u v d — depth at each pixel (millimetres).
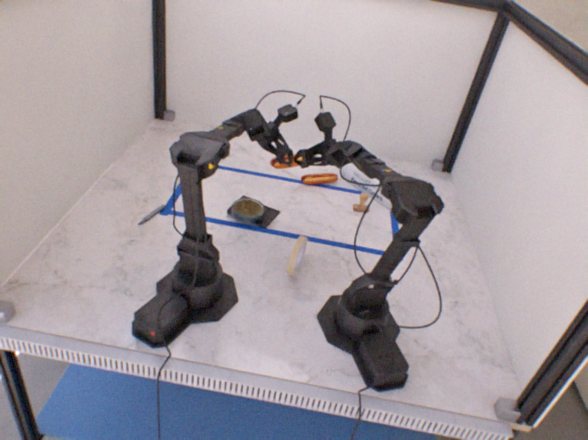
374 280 1077
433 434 1602
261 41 1842
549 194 1175
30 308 1127
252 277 1322
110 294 1198
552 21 1772
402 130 1976
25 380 1809
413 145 2007
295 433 1534
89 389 1556
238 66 1908
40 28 1131
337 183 1813
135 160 1739
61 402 1506
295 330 1188
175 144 959
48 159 1272
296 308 1250
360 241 1531
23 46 1081
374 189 1733
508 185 1421
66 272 1237
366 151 1156
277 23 1798
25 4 1060
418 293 1367
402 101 1908
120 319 1138
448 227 1673
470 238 1637
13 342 1069
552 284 1087
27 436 1374
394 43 1788
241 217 1491
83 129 1433
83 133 1438
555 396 993
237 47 1866
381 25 1758
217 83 1958
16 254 1207
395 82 1869
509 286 1294
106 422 1475
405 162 2042
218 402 1584
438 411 1060
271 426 1542
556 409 2051
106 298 1185
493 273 1411
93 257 1297
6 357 1170
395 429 1597
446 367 1161
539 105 1318
